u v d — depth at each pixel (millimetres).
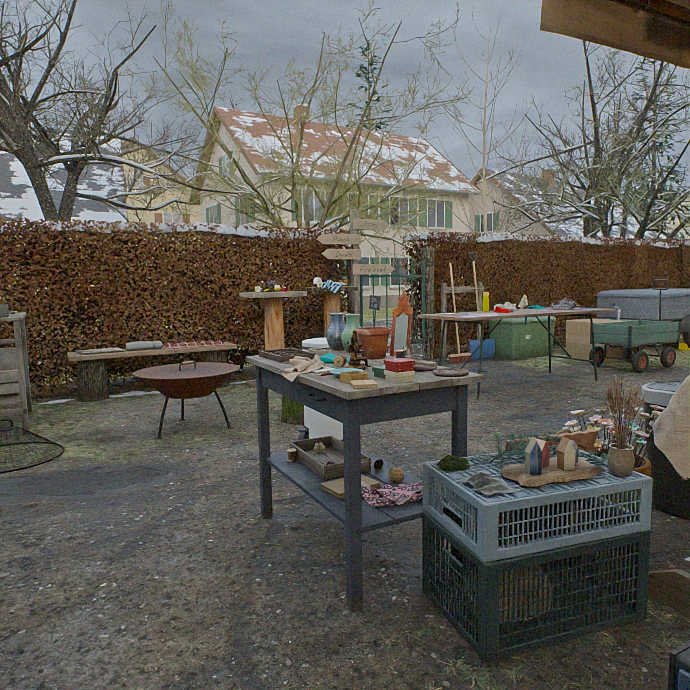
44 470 3335
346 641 1697
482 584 1575
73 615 1858
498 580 1566
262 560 2202
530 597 1750
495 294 8231
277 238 6476
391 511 1946
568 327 7633
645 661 1584
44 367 5475
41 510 2738
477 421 4290
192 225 6040
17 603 1935
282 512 2659
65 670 1592
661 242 9885
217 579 2067
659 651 1625
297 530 2463
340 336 2642
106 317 5717
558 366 6871
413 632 1734
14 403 4152
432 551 1879
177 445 3801
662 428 1696
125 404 5147
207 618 1827
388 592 1959
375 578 2053
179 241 6372
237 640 1711
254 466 3335
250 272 6578
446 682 1506
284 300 6607
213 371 4090
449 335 7854
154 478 3161
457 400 1976
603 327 6520
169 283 6137
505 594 1734
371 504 2007
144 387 5981
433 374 1978
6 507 2783
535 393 5289
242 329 6612
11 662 1630
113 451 3690
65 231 5424
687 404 1635
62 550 2318
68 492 2971
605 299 8628
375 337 2358
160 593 1980
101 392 5352
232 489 2969
